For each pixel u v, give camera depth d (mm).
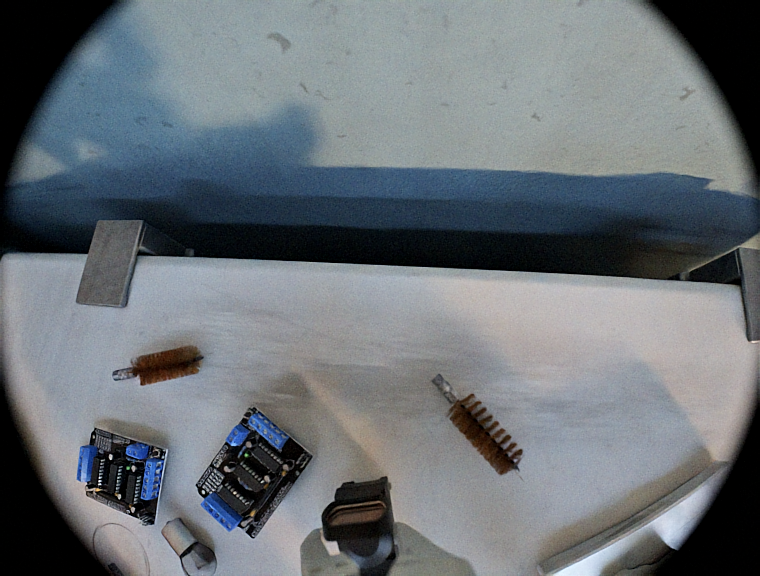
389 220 399
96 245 269
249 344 242
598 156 256
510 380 222
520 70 191
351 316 242
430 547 151
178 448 227
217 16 167
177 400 236
